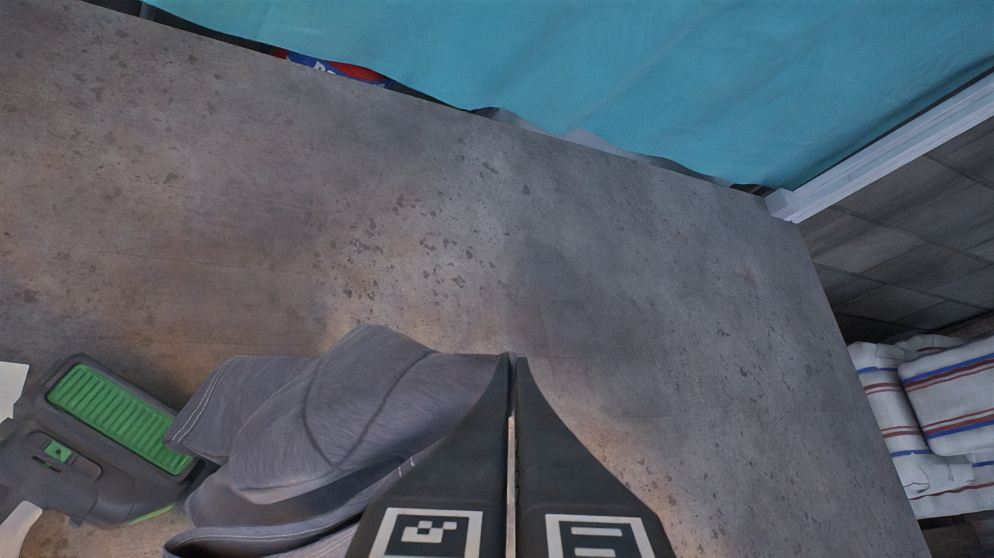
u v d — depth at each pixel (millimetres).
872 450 965
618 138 916
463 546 91
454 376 217
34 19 527
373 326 282
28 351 427
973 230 1896
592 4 683
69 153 496
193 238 522
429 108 745
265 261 549
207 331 497
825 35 796
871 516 889
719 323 885
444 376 219
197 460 397
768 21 756
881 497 924
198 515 389
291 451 234
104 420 381
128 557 409
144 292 483
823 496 847
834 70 860
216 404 384
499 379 181
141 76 558
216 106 587
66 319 447
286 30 641
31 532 388
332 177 626
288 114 629
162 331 479
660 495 687
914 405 1889
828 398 959
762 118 931
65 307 450
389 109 708
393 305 602
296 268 562
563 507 104
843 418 958
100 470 370
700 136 957
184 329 488
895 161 999
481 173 747
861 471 924
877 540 873
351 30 658
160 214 516
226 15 610
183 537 290
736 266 974
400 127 706
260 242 554
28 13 526
